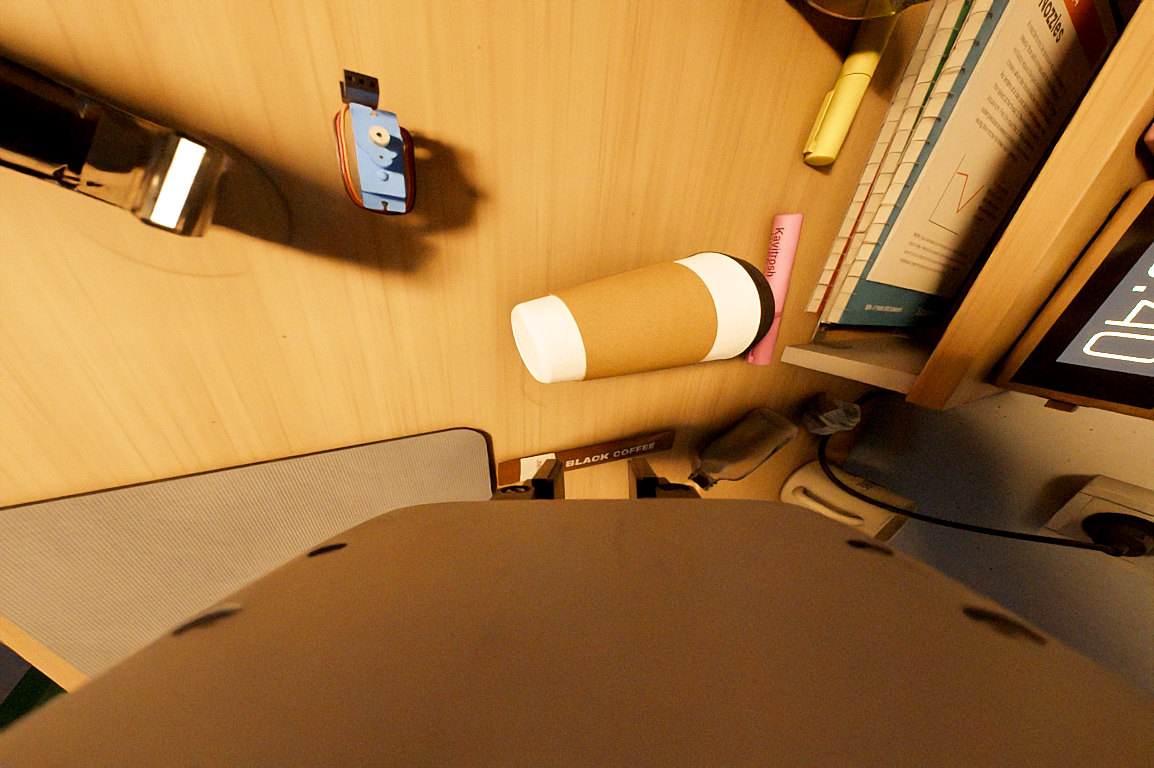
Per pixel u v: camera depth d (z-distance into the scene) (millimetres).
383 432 171
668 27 144
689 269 151
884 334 349
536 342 137
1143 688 306
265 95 106
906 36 198
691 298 145
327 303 137
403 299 148
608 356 144
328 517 175
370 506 182
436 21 115
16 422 115
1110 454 299
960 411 373
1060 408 196
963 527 295
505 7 120
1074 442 314
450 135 130
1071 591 331
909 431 413
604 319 138
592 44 136
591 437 235
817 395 347
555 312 139
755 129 183
